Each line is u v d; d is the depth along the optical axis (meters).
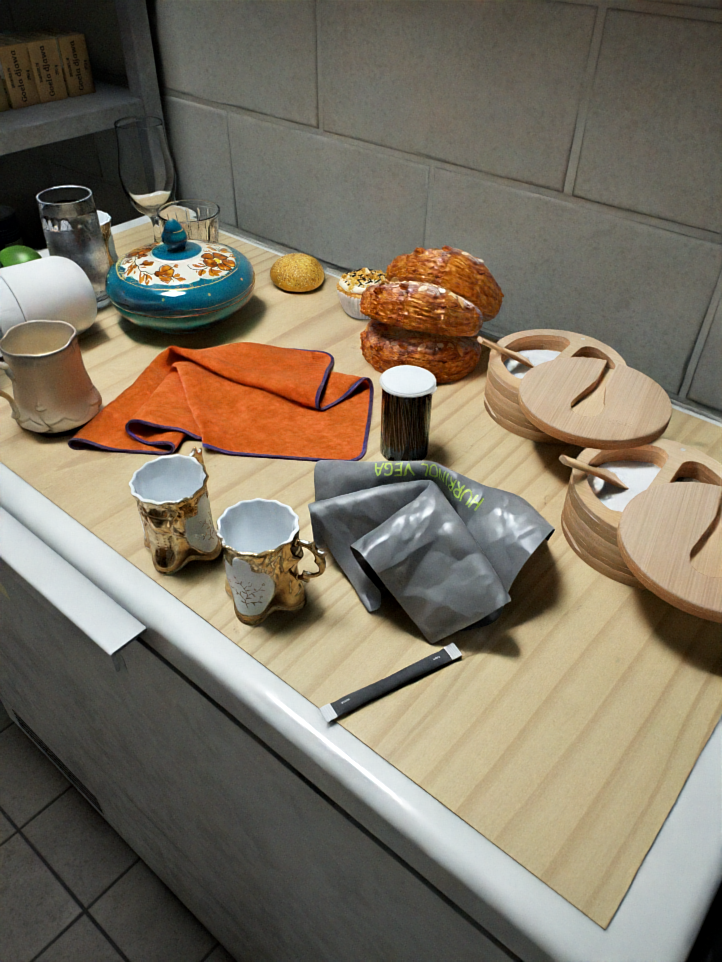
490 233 0.984
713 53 0.723
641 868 0.439
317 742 0.500
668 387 0.927
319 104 1.064
